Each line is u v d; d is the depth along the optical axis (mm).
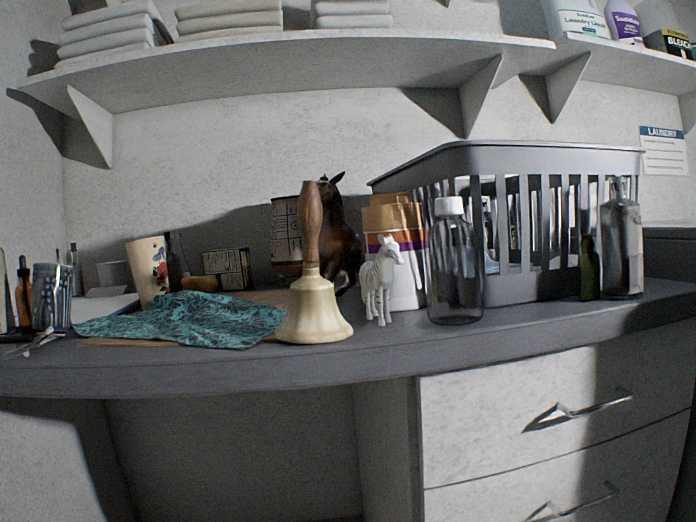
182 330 500
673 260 629
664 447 532
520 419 487
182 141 1024
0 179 690
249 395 1049
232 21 740
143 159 1012
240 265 938
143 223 1022
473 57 878
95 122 883
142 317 628
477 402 478
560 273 555
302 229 462
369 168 1091
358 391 942
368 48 812
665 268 651
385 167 1096
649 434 524
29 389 383
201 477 1042
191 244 1042
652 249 682
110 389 398
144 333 515
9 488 513
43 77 669
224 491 1053
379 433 701
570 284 561
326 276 839
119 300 778
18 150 757
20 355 420
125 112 997
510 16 1121
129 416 1008
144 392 403
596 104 1173
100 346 469
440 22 1095
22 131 768
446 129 1112
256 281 1069
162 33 841
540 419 492
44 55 827
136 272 711
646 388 516
